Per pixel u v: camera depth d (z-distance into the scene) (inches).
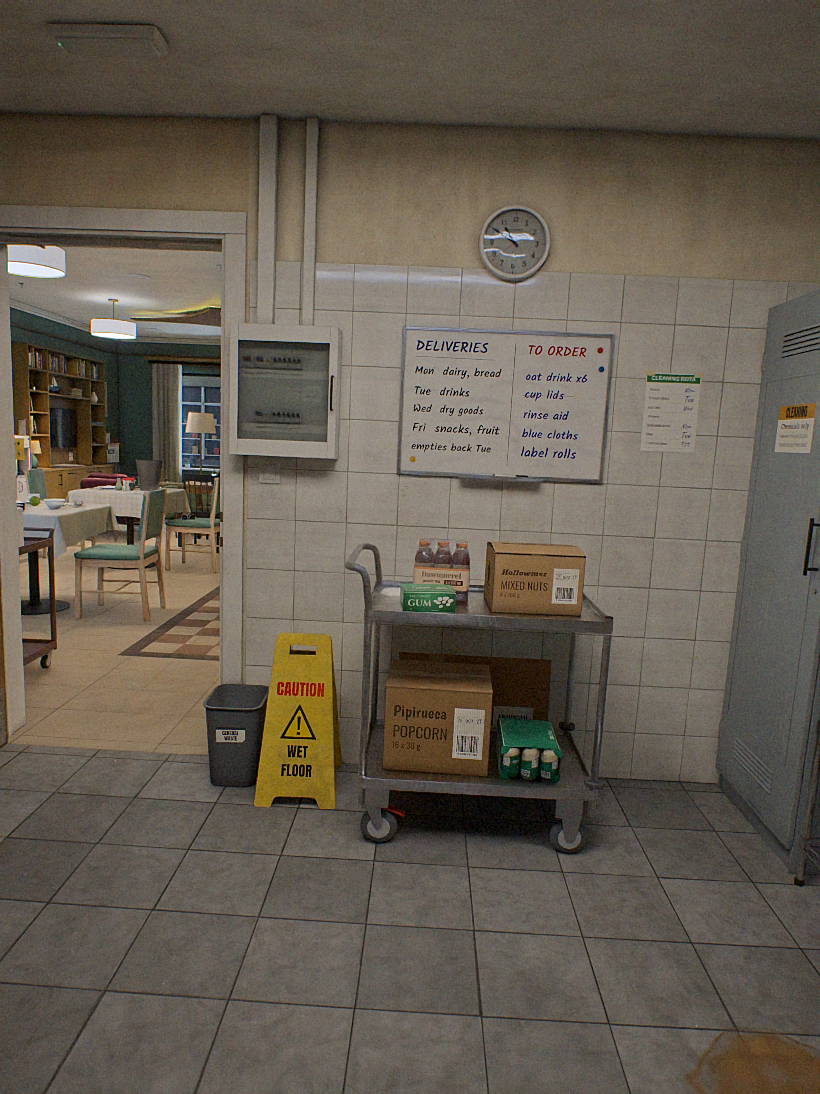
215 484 264.89
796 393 94.06
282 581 112.76
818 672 87.07
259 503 110.98
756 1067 61.78
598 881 88.09
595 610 95.91
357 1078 59.22
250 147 103.19
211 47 83.61
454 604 90.50
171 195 104.56
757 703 100.75
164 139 103.40
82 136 103.69
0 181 105.02
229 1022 64.35
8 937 73.59
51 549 153.84
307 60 85.70
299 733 103.28
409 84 90.49
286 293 106.03
